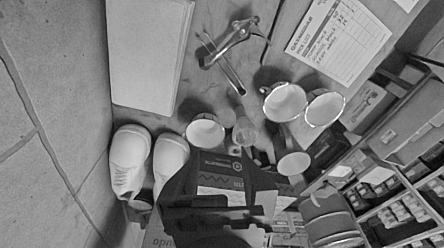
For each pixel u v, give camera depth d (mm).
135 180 481
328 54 330
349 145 1512
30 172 195
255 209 123
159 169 438
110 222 580
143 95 357
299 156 446
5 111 148
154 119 428
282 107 396
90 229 416
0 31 127
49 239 251
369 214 1965
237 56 335
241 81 371
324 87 389
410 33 1036
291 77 369
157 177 450
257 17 263
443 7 922
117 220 668
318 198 1985
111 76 326
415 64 1064
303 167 422
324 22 290
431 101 815
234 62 342
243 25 272
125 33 275
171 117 427
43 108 198
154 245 497
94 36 266
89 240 419
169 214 120
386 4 271
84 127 308
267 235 151
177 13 262
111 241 629
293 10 282
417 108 882
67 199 292
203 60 309
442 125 941
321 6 273
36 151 200
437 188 1392
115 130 446
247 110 424
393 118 1015
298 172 426
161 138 429
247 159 174
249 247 122
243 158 181
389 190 1860
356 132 1340
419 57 1054
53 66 198
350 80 371
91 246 437
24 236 198
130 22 265
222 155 523
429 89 835
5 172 160
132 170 429
